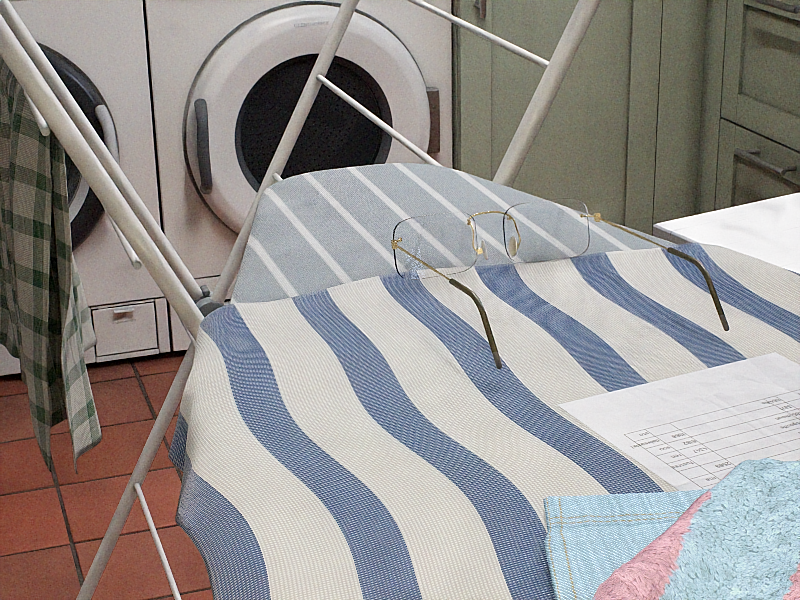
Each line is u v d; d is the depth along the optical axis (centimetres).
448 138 299.1
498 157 301.5
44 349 119.7
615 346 74.4
